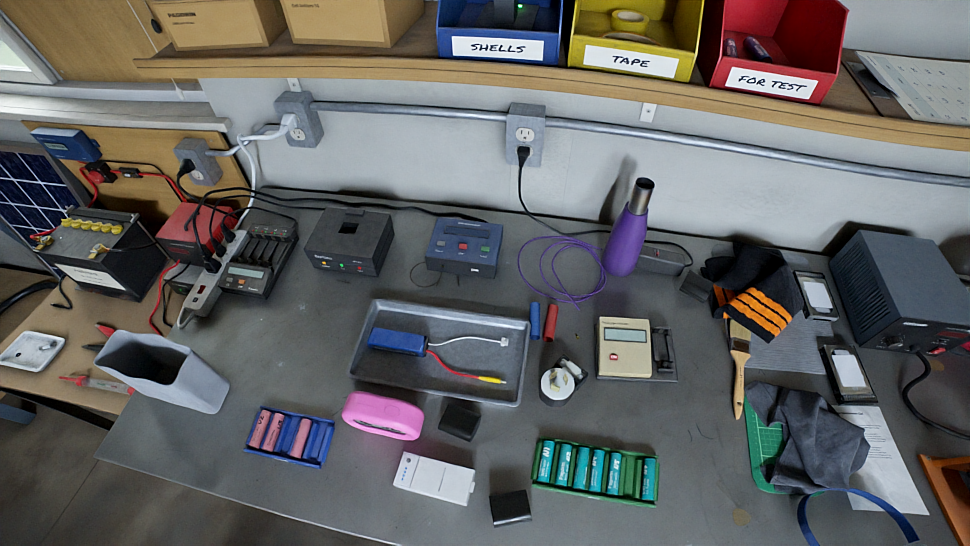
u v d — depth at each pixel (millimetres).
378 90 824
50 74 1000
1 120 1057
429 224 985
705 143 762
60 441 1508
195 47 588
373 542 1337
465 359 782
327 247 856
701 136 780
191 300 824
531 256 927
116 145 1010
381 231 880
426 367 772
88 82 1016
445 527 611
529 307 850
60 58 976
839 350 750
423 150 928
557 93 770
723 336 802
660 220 968
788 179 810
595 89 502
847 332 797
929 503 601
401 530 607
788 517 598
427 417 718
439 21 498
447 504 632
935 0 528
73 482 1417
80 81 1021
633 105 760
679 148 811
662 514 613
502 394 741
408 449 684
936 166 715
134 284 1078
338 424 708
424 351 765
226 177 1044
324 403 731
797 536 581
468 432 670
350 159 981
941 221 806
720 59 463
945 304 689
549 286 876
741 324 788
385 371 767
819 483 605
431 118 860
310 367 772
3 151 1119
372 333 783
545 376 721
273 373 763
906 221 824
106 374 960
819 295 829
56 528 1326
